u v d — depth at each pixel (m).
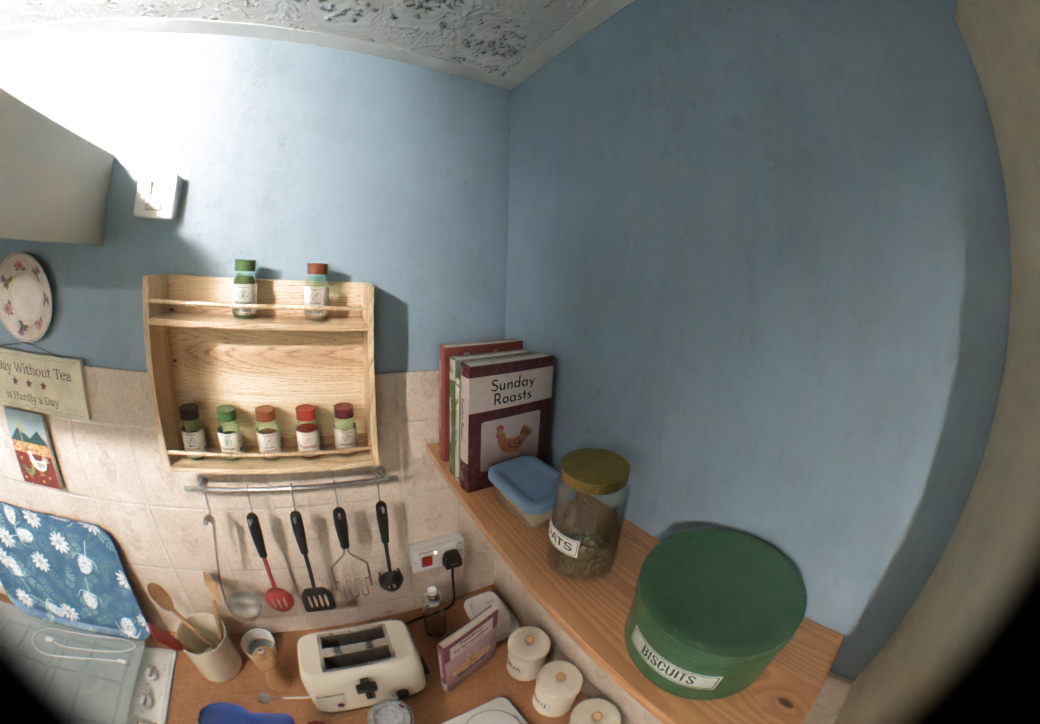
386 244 0.676
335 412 0.551
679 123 0.410
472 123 0.782
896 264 0.177
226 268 0.518
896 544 0.105
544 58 0.679
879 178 0.191
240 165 0.534
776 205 0.294
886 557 0.107
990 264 0.092
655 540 0.358
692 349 0.380
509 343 0.694
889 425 0.158
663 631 0.156
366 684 0.298
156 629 0.202
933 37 0.114
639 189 0.475
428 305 0.715
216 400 0.478
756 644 0.109
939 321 0.134
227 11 0.438
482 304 0.778
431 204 0.726
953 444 0.095
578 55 0.601
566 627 0.235
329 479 0.574
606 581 0.295
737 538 0.245
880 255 0.192
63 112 0.320
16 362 0.238
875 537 0.128
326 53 0.613
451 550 0.654
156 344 0.393
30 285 0.281
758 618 0.134
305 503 0.541
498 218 0.807
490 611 0.492
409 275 0.697
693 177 0.393
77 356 0.338
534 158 0.730
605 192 0.539
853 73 0.200
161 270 0.452
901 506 0.119
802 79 0.253
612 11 0.502
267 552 0.477
